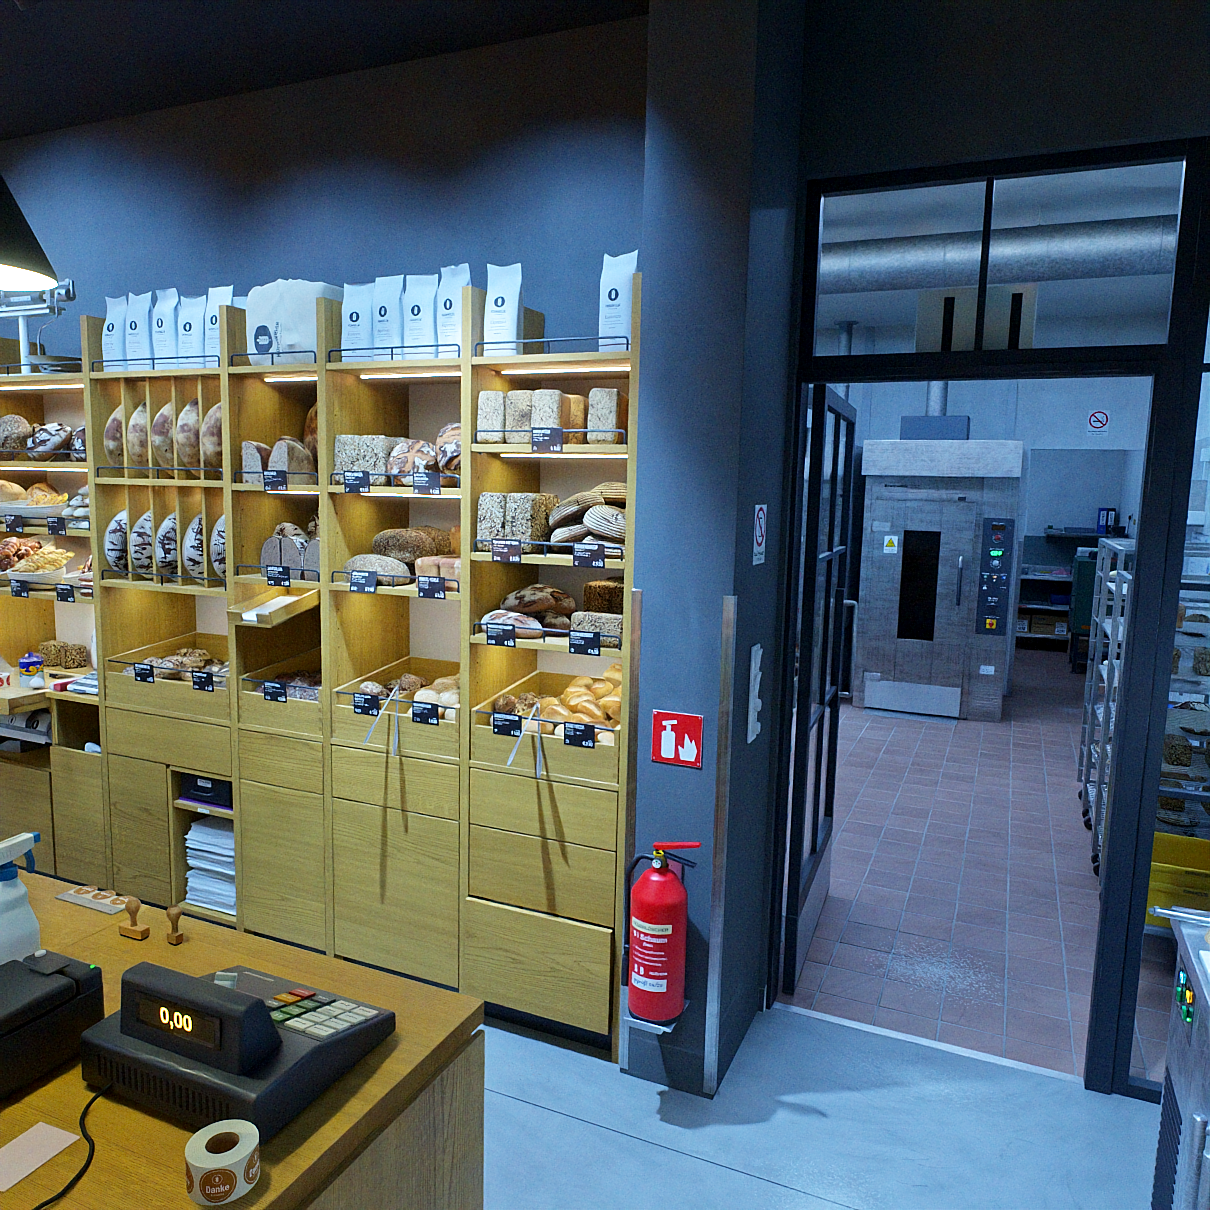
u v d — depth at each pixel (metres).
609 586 2.892
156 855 3.651
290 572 3.254
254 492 3.388
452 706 3.143
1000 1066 2.933
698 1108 2.701
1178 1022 1.987
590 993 2.879
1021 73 2.578
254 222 3.719
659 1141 2.560
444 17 3.035
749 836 2.911
